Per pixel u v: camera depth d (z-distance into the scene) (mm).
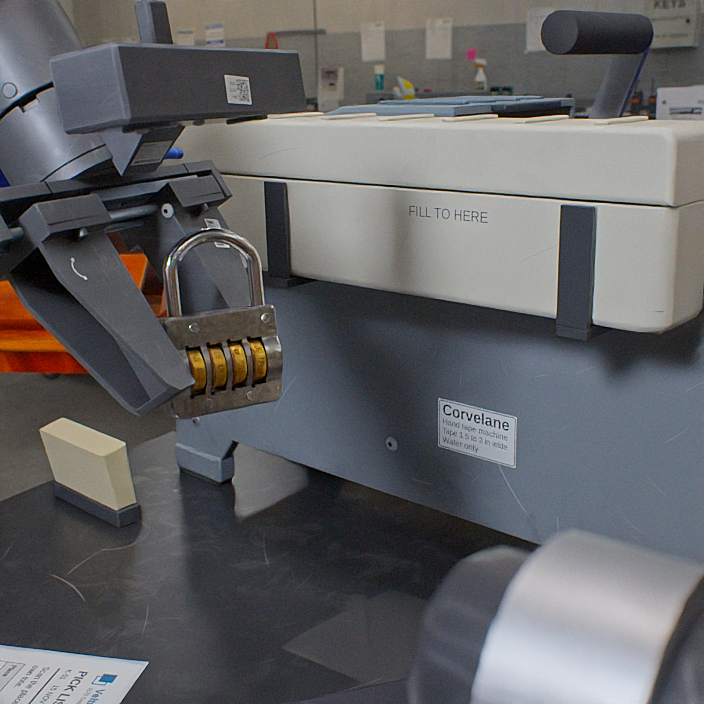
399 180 540
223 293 423
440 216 526
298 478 827
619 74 686
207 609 628
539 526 603
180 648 586
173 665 569
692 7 5954
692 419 519
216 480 813
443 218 525
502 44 6881
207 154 643
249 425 772
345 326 676
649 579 123
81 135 383
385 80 7532
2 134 386
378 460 684
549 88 6749
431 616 135
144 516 763
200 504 782
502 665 120
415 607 624
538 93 6772
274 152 600
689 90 2549
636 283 459
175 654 580
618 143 449
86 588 657
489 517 628
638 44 653
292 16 7919
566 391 568
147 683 552
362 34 7557
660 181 440
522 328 578
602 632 117
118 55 314
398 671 558
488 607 130
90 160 382
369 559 687
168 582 662
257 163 613
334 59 7772
